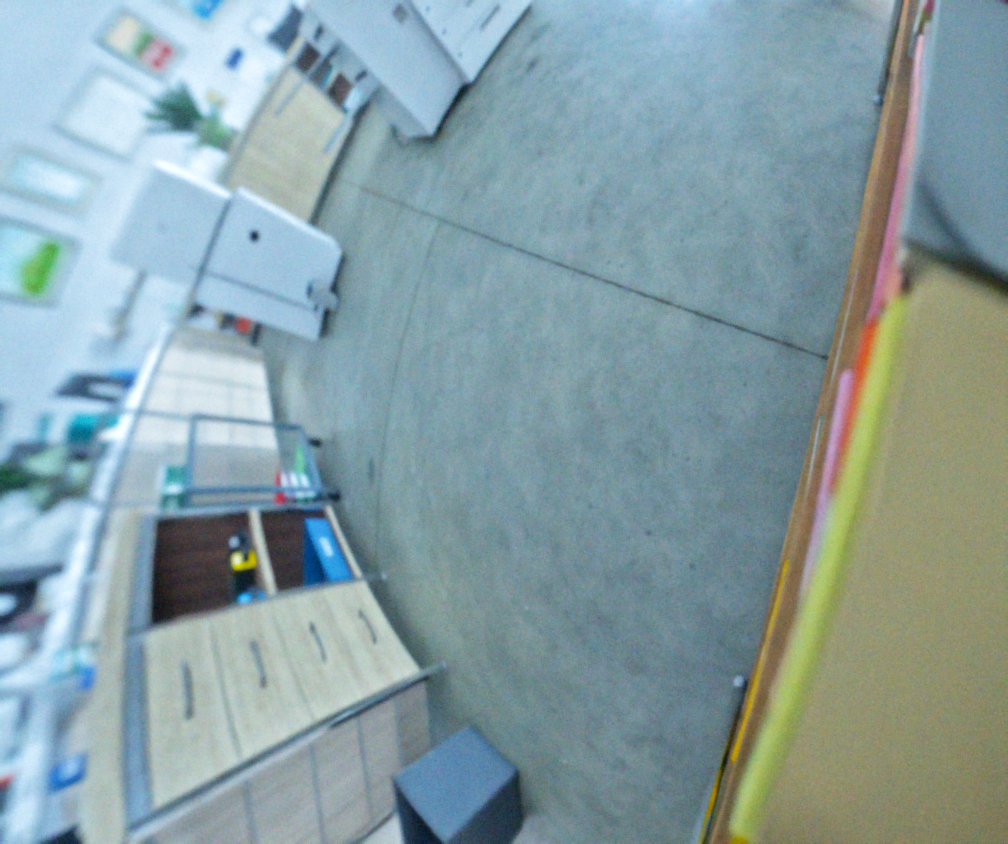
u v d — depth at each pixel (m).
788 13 0.999
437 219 0.828
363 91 0.536
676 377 0.716
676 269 0.772
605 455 0.673
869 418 0.111
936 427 0.099
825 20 0.990
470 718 0.432
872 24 0.990
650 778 0.479
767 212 0.807
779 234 0.794
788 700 0.089
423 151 0.932
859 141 0.860
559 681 0.530
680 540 0.639
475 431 0.667
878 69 0.932
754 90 0.902
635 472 0.668
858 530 0.100
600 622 0.583
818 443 0.239
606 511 0.645
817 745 0.075
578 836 0.369
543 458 0.664
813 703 0.080
